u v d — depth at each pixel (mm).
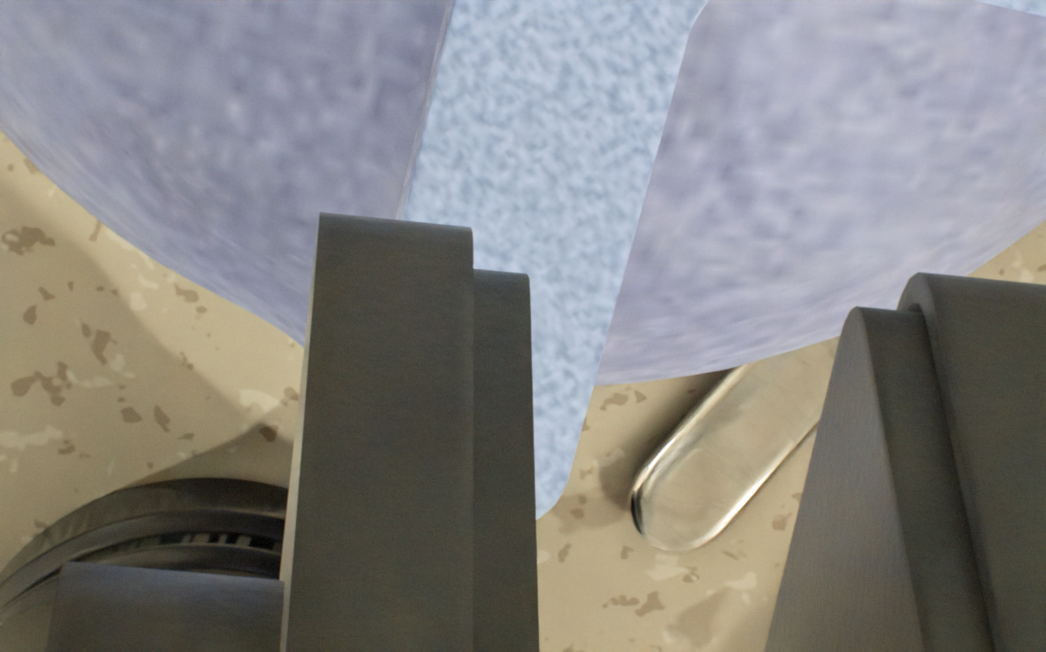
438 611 80
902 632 86
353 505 83
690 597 257
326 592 80
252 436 250
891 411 92
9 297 245
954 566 87
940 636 84
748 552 256
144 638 89
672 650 259
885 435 91
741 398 248
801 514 104
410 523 83
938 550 87
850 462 96
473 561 84
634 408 250
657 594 257
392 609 80
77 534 242
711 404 248
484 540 85
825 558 99
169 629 90
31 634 219
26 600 235
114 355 247
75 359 247
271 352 247
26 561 248
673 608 258
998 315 95
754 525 255
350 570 81
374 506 83
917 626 85
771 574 257
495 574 84
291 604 80
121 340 247
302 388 96
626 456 252
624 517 254
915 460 91
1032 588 84
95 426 249
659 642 259
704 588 257
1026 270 247
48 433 249
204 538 240
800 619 102
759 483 251
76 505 252
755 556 256
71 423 249
